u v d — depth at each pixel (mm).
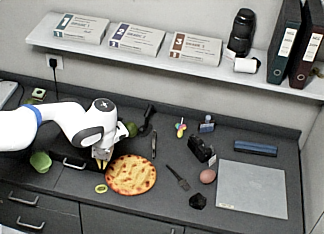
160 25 1697
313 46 1362
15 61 1995
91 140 1269
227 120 1955
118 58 1556
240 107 1906
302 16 1490
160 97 1964
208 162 1793
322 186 1581
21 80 2053
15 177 1641
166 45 1634
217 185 1697
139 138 1868
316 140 1782
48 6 1742
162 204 1612
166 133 1908
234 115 1946
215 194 1671
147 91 1955
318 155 1711
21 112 1108
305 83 1529
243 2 1555
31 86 2067
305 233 1669
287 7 1393
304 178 1848
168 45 1636
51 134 1836
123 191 1618
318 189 1621
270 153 1858
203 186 1697
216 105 1927
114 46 1572
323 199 1538
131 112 1994
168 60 1558
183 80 1867
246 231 1553
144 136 1877
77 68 1946
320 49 1621
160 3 1629
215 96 1892
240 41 1546
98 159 1476
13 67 2025
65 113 1274
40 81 2031
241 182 1720
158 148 1833
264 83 1505
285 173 1790
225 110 1937
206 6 1597
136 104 2005
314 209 1619
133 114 1985
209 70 1533
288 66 1580
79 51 1571
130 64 1866
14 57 1979
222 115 1949
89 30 1593
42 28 1648
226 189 1686
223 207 1618
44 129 1855
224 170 1762
